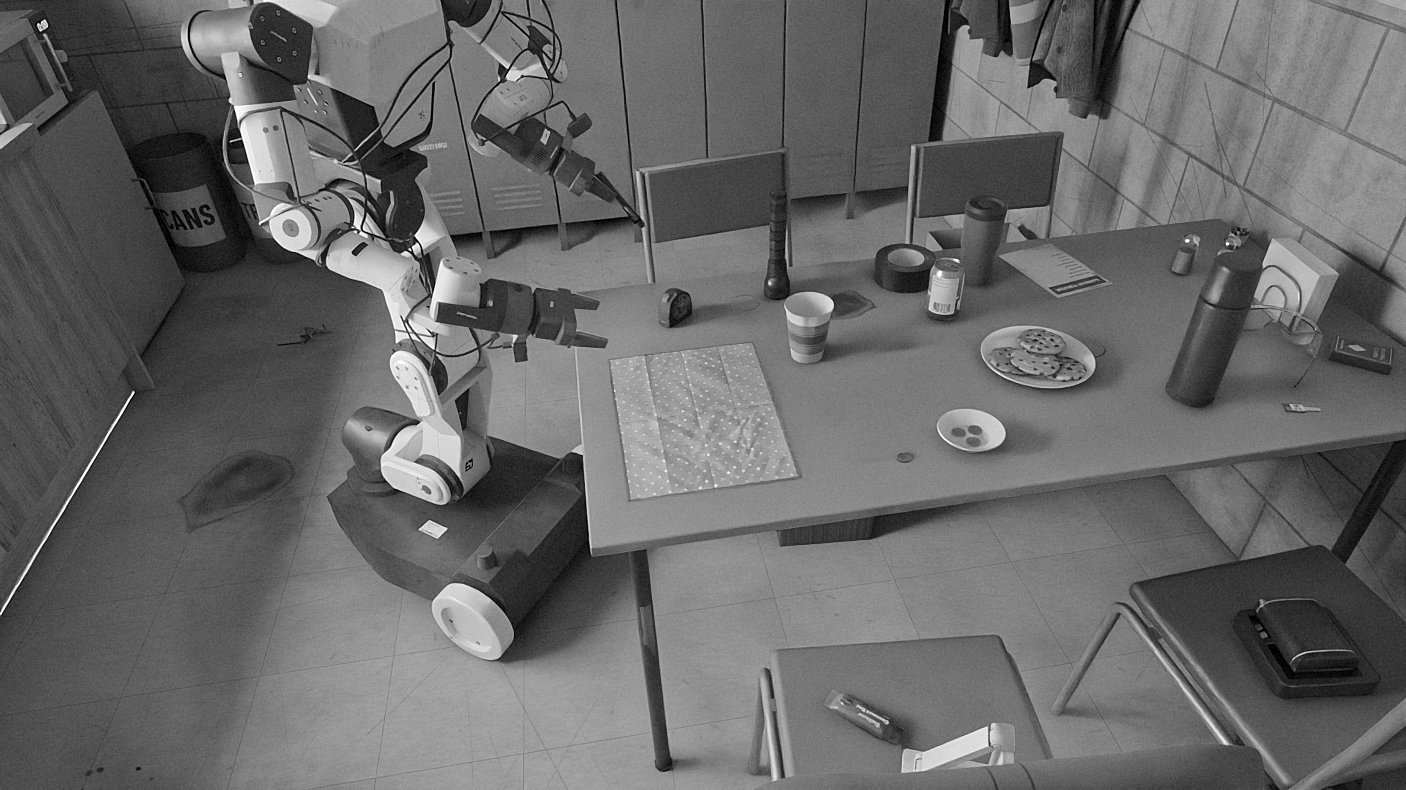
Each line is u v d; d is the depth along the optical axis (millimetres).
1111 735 1818
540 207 3476
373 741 1877
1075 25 2307
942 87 3560
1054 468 1394
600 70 3197
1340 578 1557
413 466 2077
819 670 1451
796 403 1555
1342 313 1709
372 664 2035
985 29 2865
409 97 1542
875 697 1406
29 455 2290
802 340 1612
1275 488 2020
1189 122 2149
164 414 2841
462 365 1905
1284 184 1882
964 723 1364
